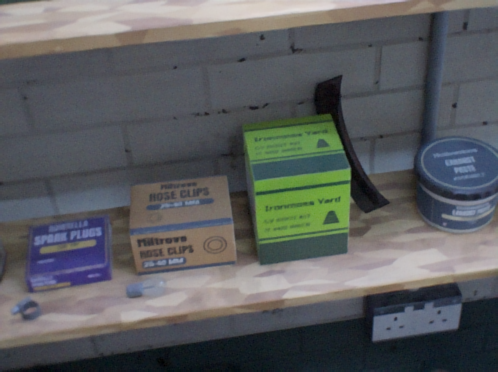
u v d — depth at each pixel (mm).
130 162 1073
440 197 972
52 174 1065
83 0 731
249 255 984
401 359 1438
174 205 956
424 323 1310
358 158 1133
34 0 729
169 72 998
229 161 1099
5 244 1014
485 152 1008
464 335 1425
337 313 1332
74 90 992
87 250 964
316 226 944
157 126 1045
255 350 1357
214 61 999
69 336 910
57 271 938
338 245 969
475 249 979
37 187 1074
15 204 1085
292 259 971
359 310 1336
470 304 1374
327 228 948
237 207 1054
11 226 1040
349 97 1066
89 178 1078
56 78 977
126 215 1049
